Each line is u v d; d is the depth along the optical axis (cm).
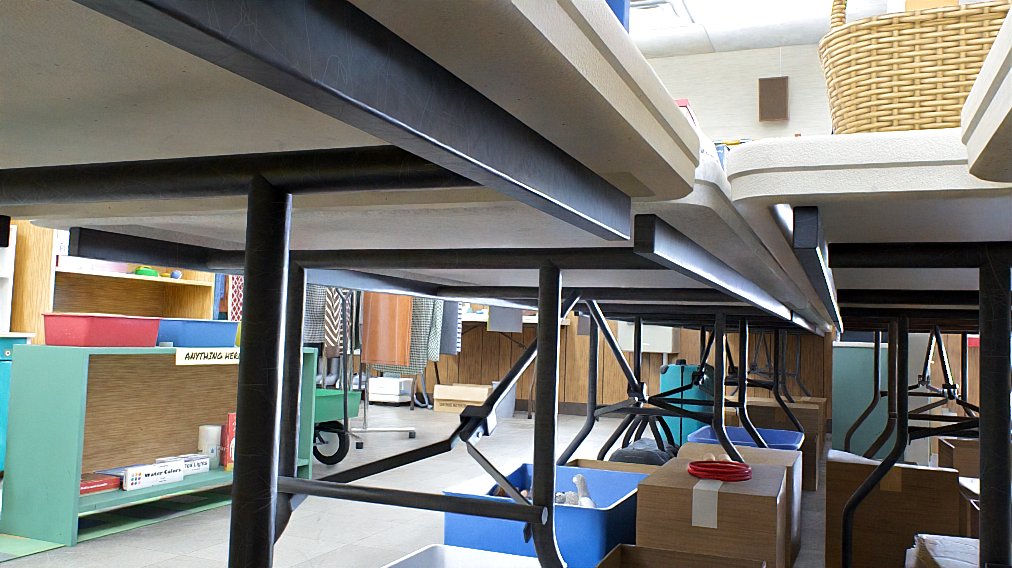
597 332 229.6
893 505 206.9
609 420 612.9
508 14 27.6
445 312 446.4
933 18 62.2
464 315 617.2
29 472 226.0
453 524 185.3
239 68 23.4
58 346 226.8
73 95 45.4
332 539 236.0
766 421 397.4
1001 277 74.0
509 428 536.5
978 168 48.2
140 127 52.3
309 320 418.6
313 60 24.7
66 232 331.1
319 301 425.3
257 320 46.4
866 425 409.0
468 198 66.3
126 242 98.8
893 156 56.9
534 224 90.8
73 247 93.0
